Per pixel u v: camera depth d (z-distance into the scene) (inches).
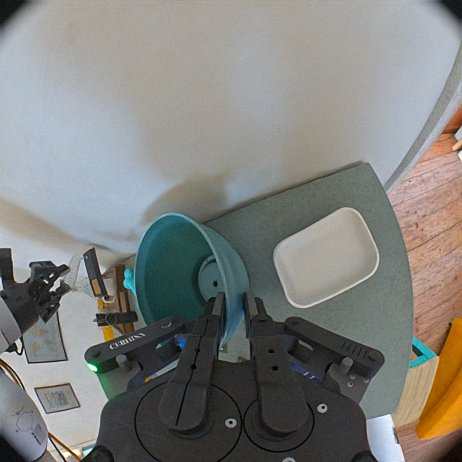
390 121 2.66
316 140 4.62
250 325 2.91
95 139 2.60
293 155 5.53
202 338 1.98
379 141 3.99
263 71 2.11
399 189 21.03
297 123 3.86
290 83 2.40
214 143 4.49
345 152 5.18
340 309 5.01
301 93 2.69
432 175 13.10
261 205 8.26
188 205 8.27
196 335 2.06
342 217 5.49
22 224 3.09
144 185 5.64
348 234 5.42
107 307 21.30
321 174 7.07
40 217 3.86
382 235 4.52
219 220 9.57
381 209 4.68
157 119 3.00
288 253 6.71
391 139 3.61
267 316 2.95
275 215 7.73
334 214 5.39
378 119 2.83
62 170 2.72
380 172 6.71
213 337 2.04
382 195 4.67
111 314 10.90
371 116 2.83
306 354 2.17
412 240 17.76
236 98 2.92
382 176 7.24
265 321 2.75
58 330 19.59
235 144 4.70
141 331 2.03
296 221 7.09
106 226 8.03
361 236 4.89
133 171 4.63
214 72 2.06
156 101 2.45
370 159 5.47
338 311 5.04
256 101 3.05
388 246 4.25
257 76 2.26
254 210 8.43
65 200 4.10
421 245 15.73
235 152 5.09
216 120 3.58
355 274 4.75
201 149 4.64
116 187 5.07
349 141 4.43
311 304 5.18
